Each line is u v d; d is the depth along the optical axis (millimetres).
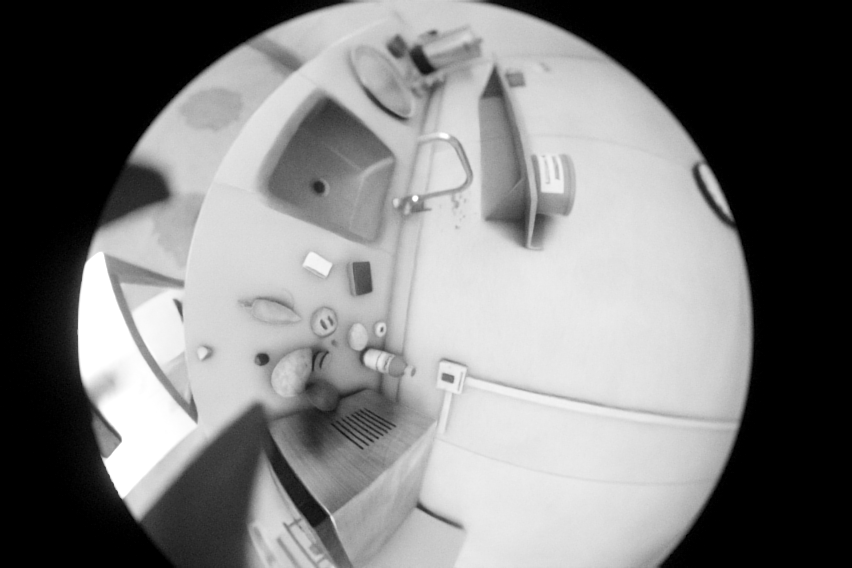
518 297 420
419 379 590
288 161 294
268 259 256
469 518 473
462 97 401
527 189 248
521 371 419
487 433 465
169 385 110
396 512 328
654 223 151
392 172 476
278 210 238
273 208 227
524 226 392
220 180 116
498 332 453
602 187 231
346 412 407
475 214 466
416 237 562
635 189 160
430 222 551
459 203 490
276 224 247
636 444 197
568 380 348
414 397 603
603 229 264
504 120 341
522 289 413
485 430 469
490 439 459
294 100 122
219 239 160
